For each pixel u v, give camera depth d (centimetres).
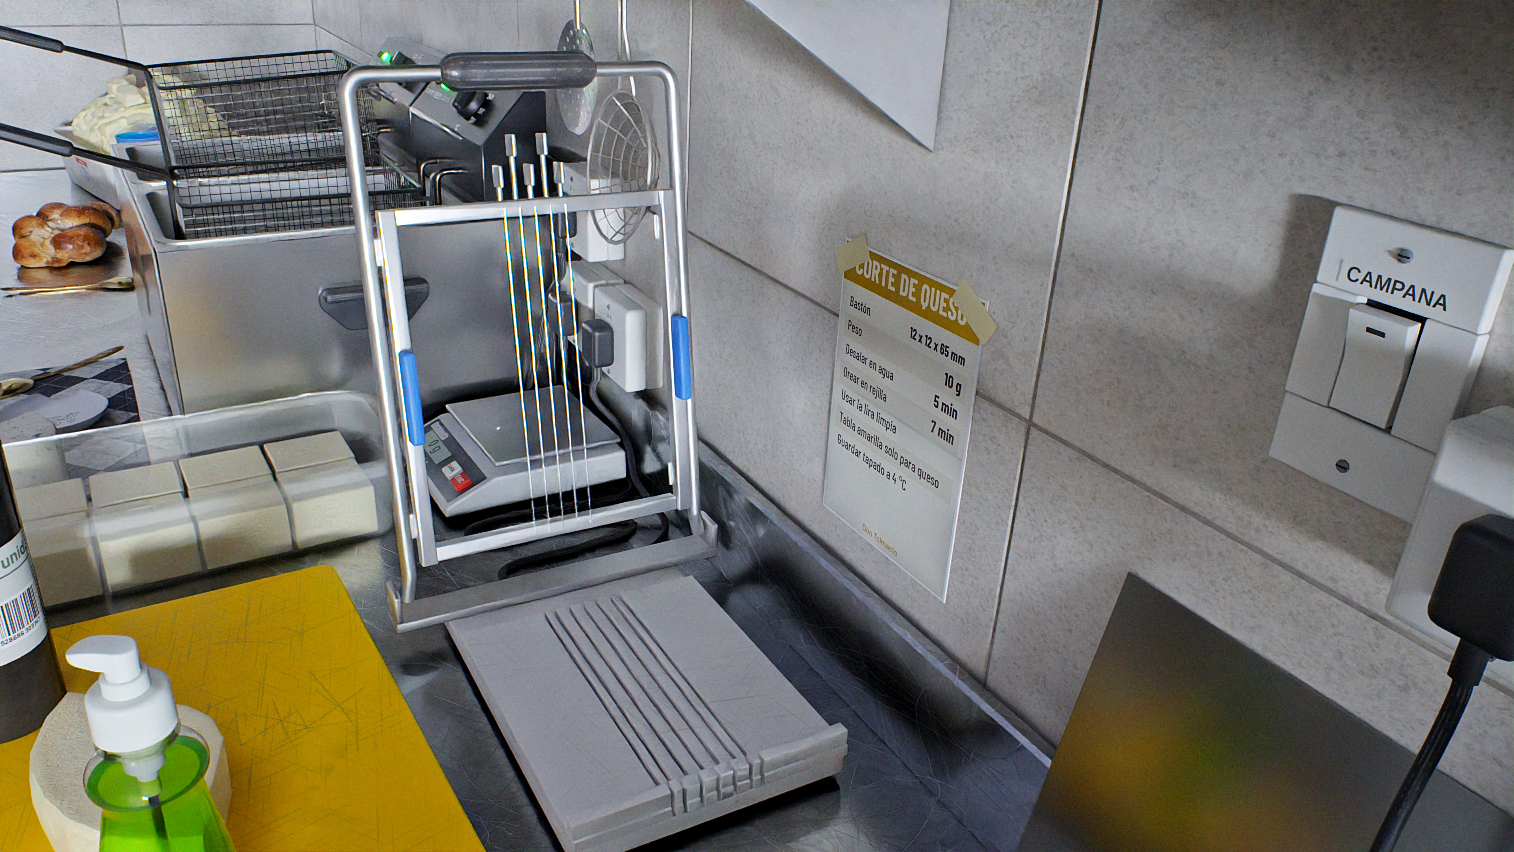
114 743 46.4
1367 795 48.5
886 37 63.2
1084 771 61.3
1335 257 45.7
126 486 99.1
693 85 94.2
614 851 68.8
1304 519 50.0
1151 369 56.3
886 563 80.7
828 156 78.4
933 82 66.0
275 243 105.5
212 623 86.6
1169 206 53.6
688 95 95.4
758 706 79.5
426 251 113.5
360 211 78.1
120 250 180.3
